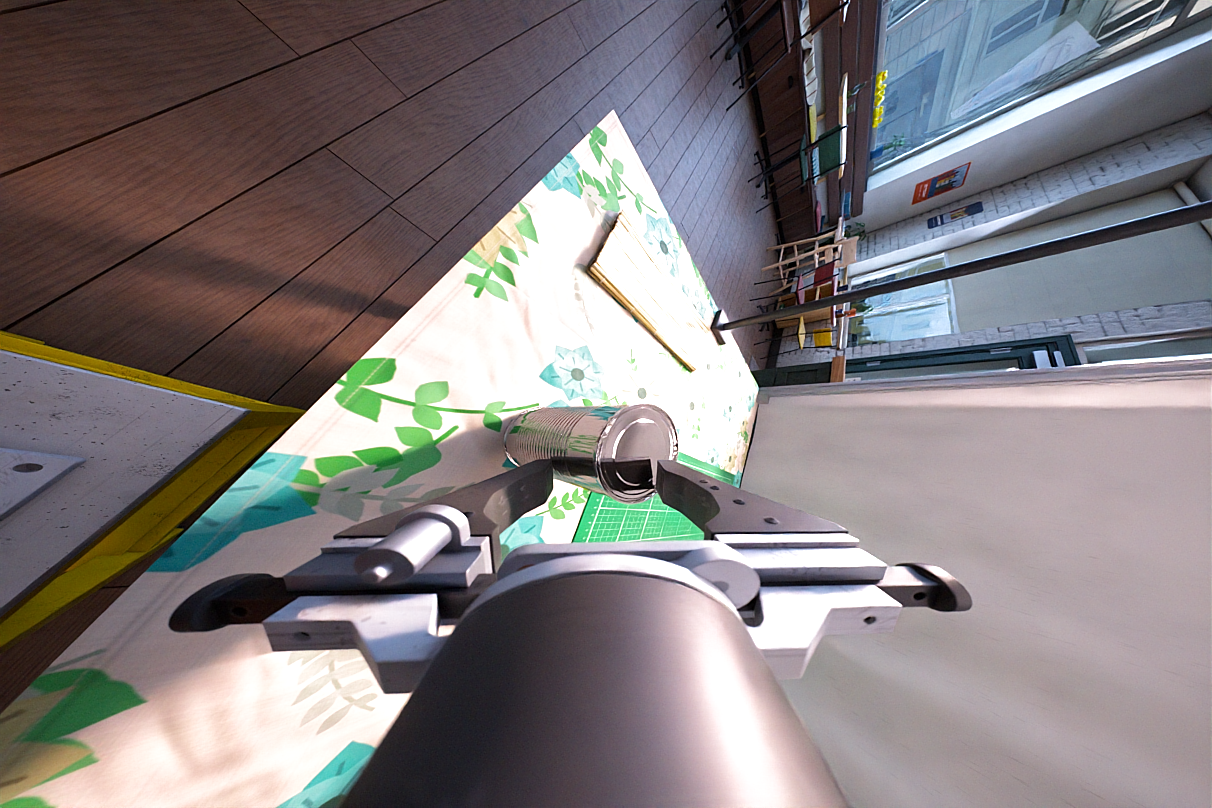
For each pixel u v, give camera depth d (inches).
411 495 5.90
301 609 1.97
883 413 21.22
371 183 24.33
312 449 4.77
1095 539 13.07
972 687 13.04
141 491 8.24
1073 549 13.26
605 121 9.68
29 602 10.38
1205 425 12.95
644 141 53.95
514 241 7.36
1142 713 10.55
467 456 6.73
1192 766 9.76
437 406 6.18
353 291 23.81
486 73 31.12
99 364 13.55
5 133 13.89
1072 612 12.49
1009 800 11.16
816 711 15.30
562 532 9.17
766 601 2.13
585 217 9.21
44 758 3.26
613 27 45.90
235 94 18.87
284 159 20.61
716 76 77.51
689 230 70.10
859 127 109.95
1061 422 15.66
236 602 2.08
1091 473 14.30
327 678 5.06
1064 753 10.95
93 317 15.74
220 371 18.99
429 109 27.26
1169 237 84.21
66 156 14.98
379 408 5.42
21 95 14.11
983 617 13.68
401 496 5.76
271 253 20.39
